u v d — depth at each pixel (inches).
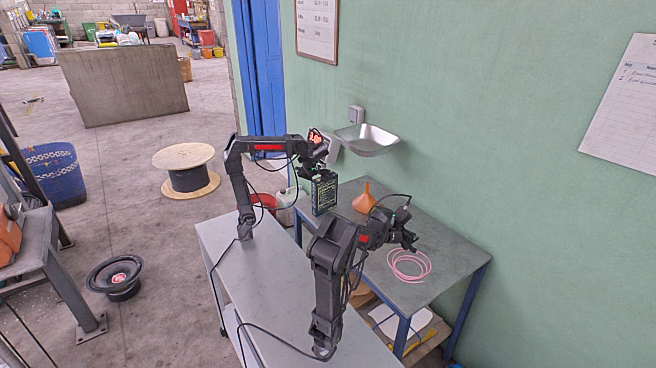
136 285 78.68
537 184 41.66
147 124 177.96
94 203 112.00
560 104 36.88
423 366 64.54
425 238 53.77
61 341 68.15
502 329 53.16
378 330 57.93
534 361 49.79
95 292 71.39
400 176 63.23
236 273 44.88
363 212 59.48
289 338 36.58
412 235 39.93
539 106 38.77
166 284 81.66
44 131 167.45
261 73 123.55
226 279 43.93
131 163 137.99
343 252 26.82
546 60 36.76
